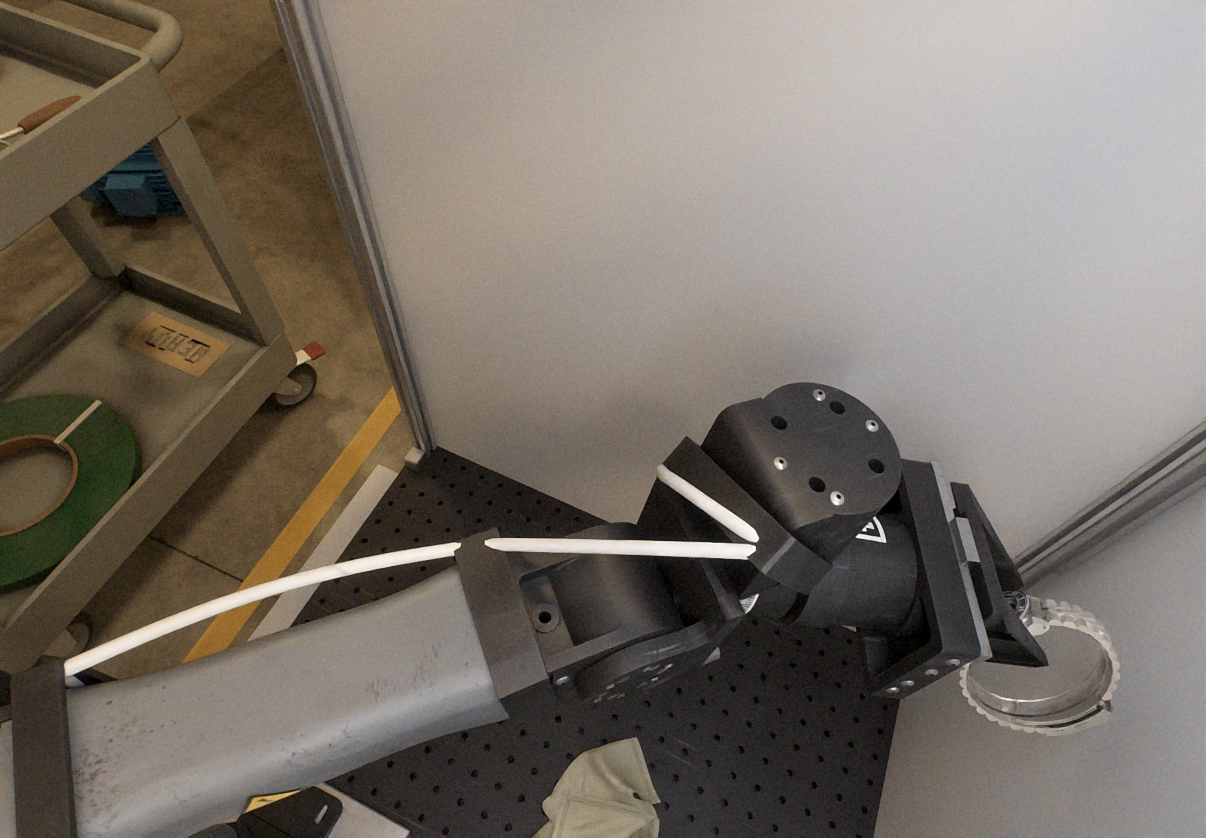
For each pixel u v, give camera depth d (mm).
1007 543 537
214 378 1467
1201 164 295
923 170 346
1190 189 304
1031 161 322
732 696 711
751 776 672
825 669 733
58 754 223
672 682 714
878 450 271
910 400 466
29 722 227
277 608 726
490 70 406
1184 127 287
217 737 240
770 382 510
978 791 503
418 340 672
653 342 530
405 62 427
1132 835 347
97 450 1327
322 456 1612
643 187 424
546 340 585
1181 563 390
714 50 343
